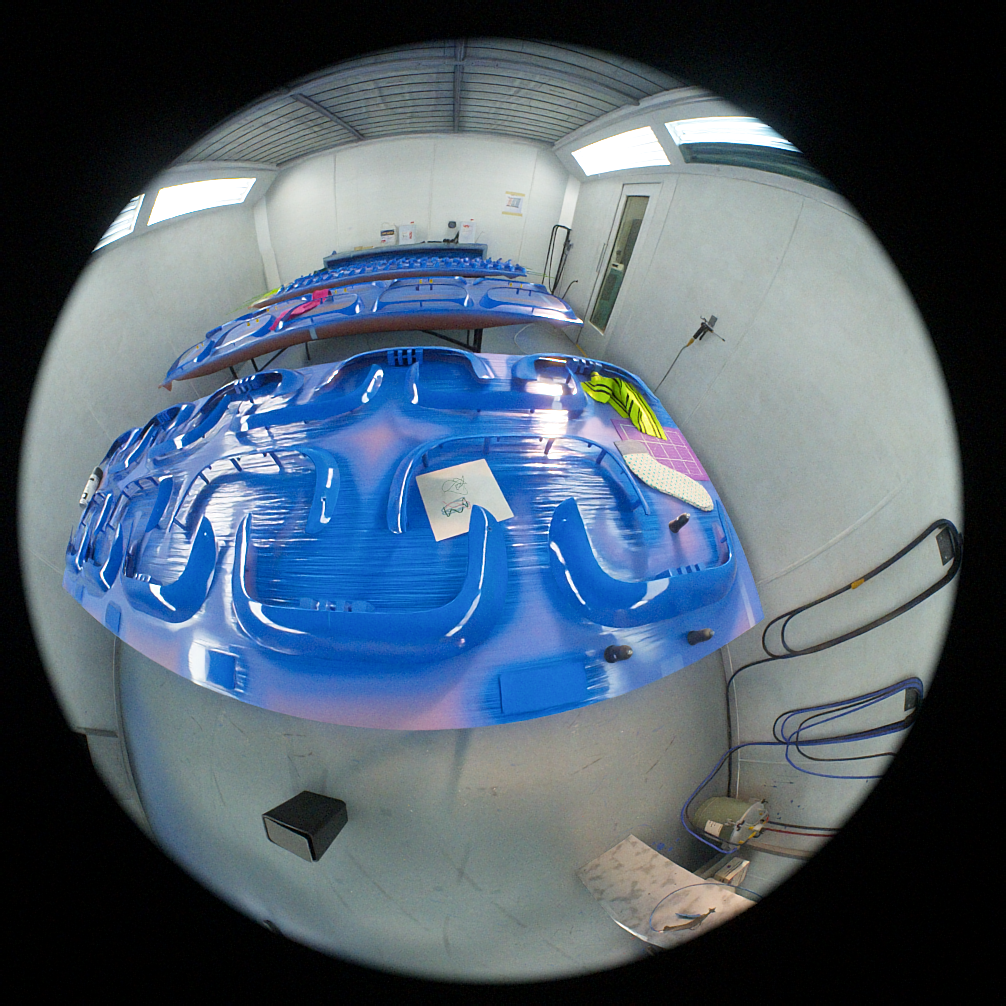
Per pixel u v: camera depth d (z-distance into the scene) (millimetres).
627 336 1680
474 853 451
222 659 215
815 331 335
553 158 1133
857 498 319
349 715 229
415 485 408
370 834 443
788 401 601
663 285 1136
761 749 475
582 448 496
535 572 355
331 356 1997
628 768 689
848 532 362
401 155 984
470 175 1377
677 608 324
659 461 509
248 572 294
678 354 1167
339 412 450
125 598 174
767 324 570
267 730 603
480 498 408
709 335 949
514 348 2268
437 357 628
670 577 321
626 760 713
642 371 1610
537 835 517
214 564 280
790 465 652
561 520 370
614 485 456
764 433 773
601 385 583
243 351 746
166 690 459
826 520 477
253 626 236
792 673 507
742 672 804
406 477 373
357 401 468
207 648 216
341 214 1499
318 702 228
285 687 227
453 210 1792
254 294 1717
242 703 629
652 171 573
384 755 678
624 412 589
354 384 540
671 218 758
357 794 552
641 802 576
